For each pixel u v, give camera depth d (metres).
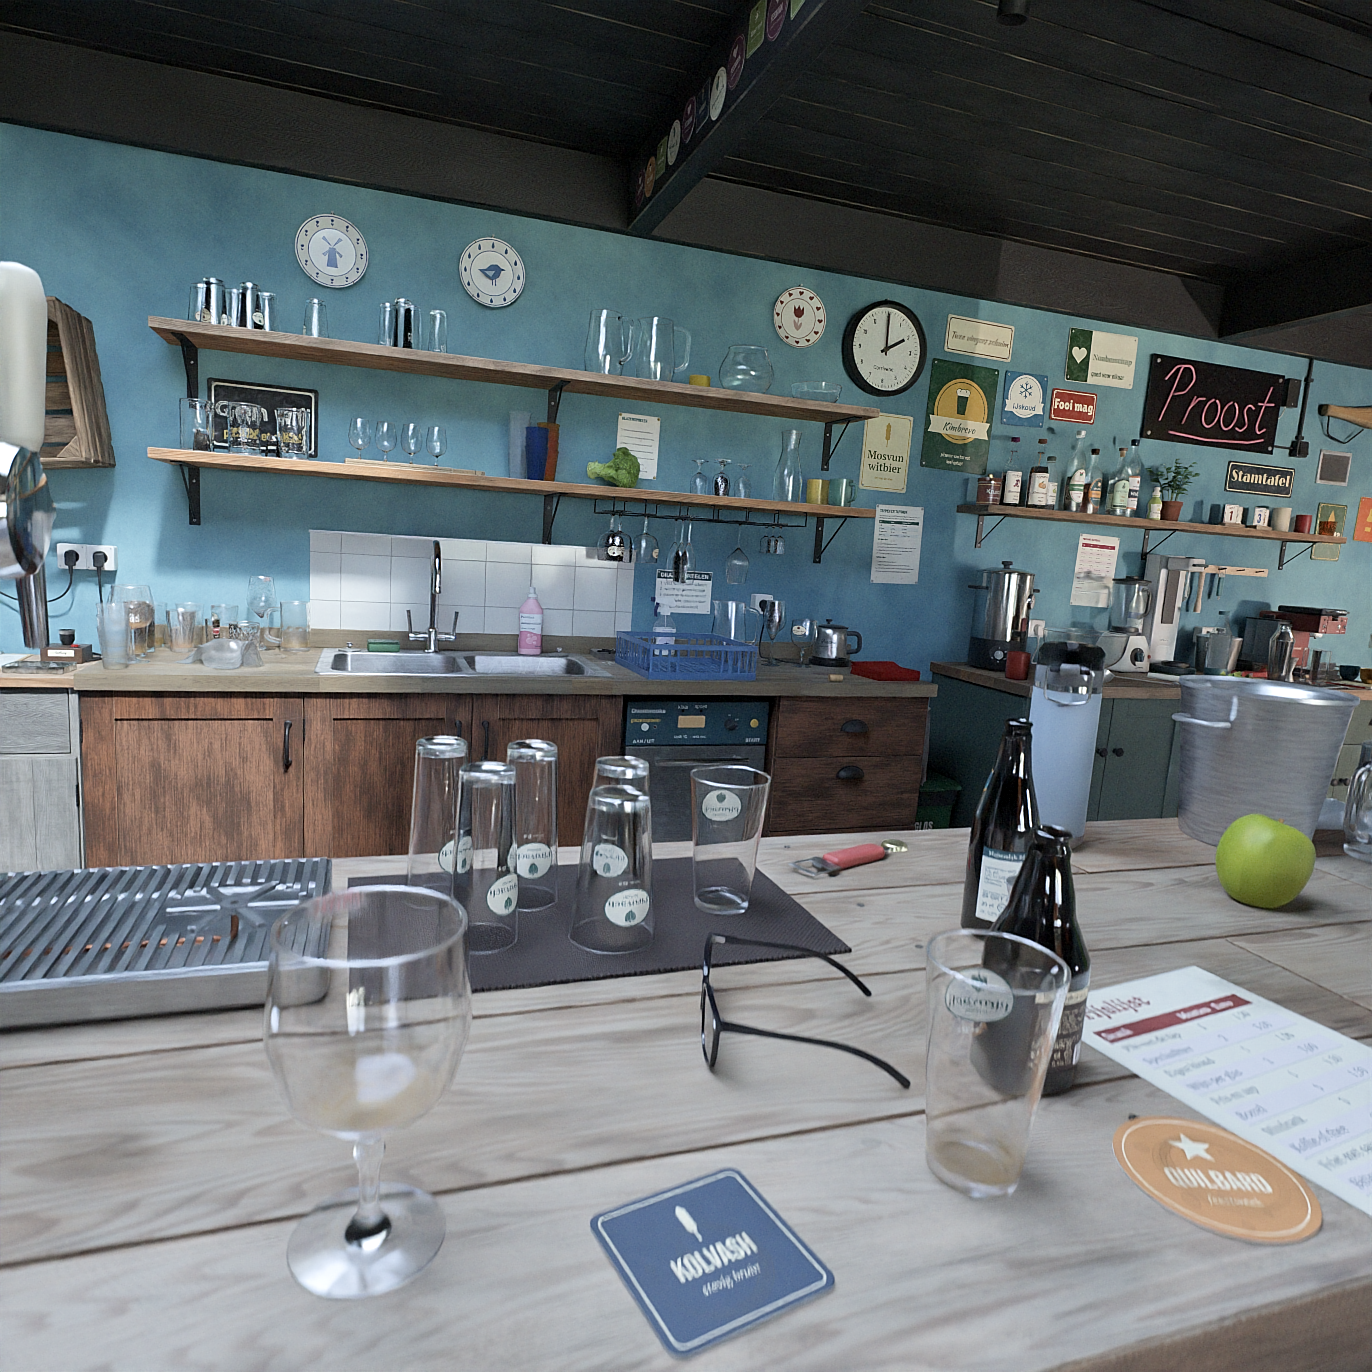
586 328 2.983
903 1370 0.391
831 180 2.943
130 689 2.194
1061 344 3.582
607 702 2.612
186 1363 0.373
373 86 2.514
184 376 2.638
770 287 3.161
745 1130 0.546
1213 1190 0.516
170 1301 0.402
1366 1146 0.568
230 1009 0.641
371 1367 0.376
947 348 3.416
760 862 1.014
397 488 2.875
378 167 2.667
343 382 2.775
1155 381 3.733
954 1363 0.396
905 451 3.430
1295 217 2.994
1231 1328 0.433
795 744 2.833
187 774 2.292
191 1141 0.505
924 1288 0.436
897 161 2.768
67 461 2.315
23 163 2.437
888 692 2.888
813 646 3.269
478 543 2.975
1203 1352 0.429
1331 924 0.944
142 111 2.462
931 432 3.452
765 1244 0.454
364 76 2.460
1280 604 4.193
